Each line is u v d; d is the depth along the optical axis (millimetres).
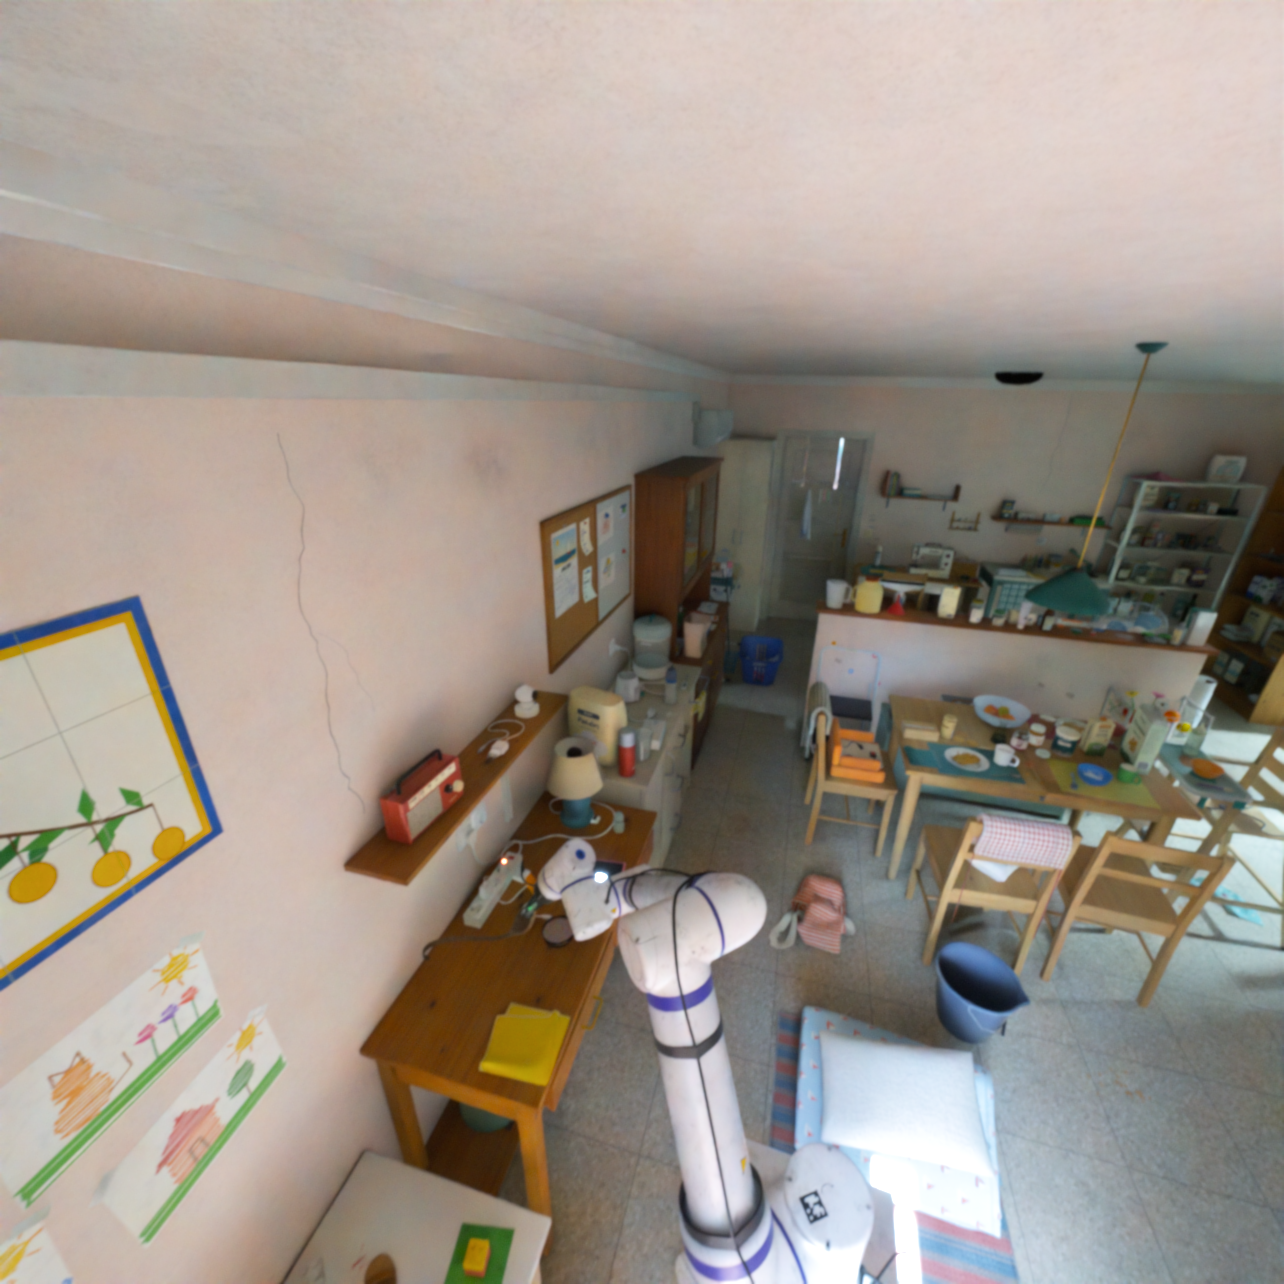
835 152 599
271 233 924
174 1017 974
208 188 758
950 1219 1742
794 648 5900
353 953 1393
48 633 743
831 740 3214
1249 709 4737
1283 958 2675
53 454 728
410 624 1448
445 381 1394
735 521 5830
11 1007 757
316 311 1073
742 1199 932
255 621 1030
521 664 2077
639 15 393
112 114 557
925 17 387
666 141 584
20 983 763
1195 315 1542
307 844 1211
